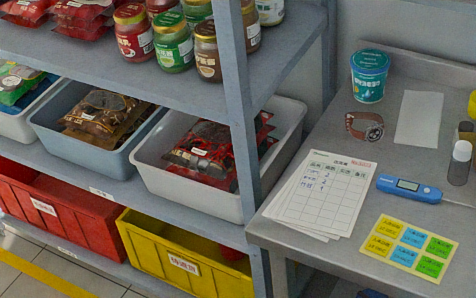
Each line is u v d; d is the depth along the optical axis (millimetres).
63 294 2123
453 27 1342
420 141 1279
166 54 1282
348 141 1306
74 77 1389
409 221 1137
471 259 1061
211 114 1231
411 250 1085
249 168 1278
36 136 1855
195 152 1555
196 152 1554
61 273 2190
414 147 1273
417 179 1209
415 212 1150
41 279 2177
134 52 1335
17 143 1864
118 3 1471
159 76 1321
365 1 1414
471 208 1142
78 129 1699
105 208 2213
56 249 2273
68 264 2217
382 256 1085
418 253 1081
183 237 2082
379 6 1404
